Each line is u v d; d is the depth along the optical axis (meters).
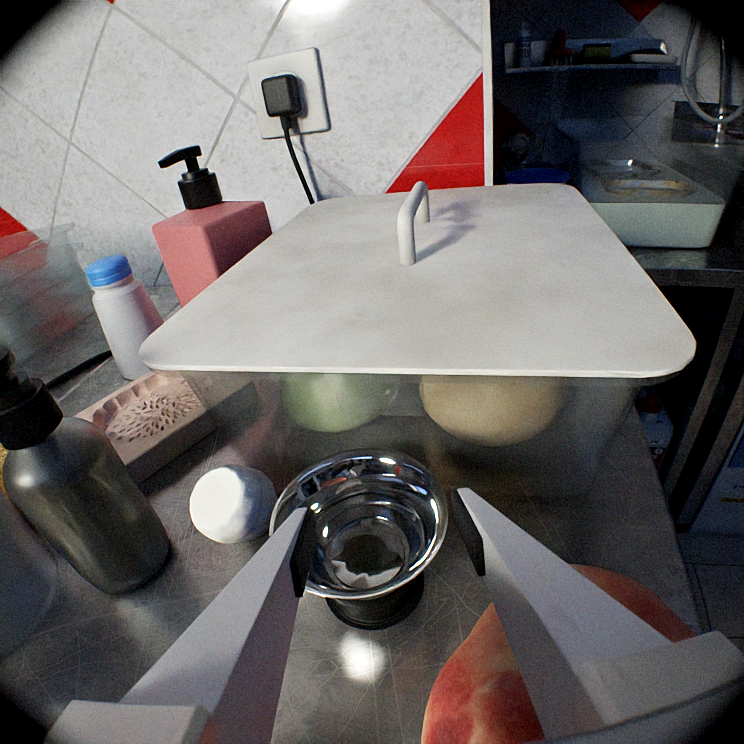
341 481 0.203
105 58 0.466
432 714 0.108
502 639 0.112
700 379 0.826
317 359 0.185
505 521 0.106
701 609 0.889
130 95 0.489
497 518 0.108
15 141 0.561
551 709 0.062
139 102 0.492
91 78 0.484
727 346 0.755
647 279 0.208
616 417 0.275
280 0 0.397
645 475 0.233
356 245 0.309
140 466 0.278
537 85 1.116
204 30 0.428
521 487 0.240
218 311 0.243
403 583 0.147
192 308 0.252
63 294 0.665
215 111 0.481
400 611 0.191
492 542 0.095
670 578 0.183
